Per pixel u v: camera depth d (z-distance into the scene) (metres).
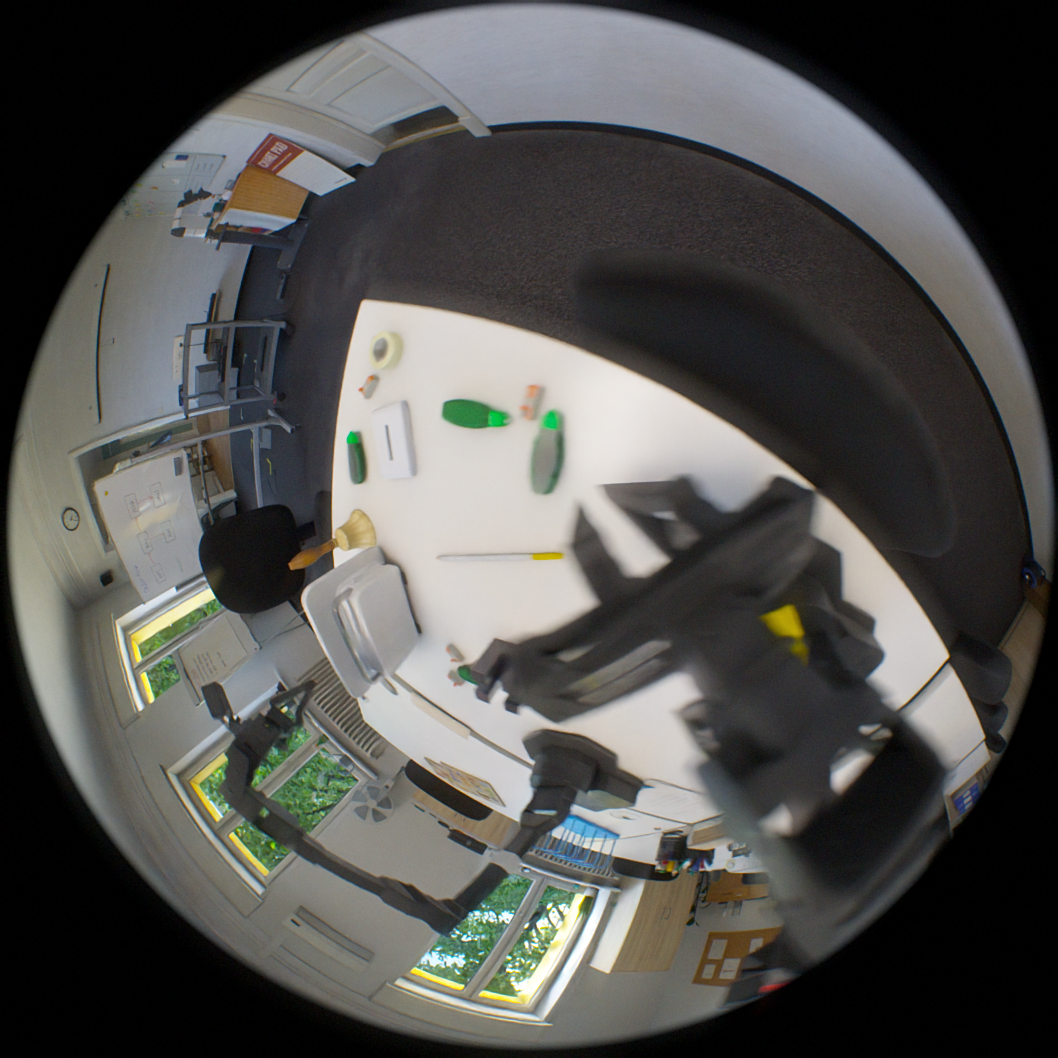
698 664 0.078
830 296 0.423
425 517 0.412
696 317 0.161
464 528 0.389
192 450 3.725
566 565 0.346
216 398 1.857
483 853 1.528
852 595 0.204
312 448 1.679
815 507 0.088
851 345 0.095
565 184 0.606
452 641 0.495
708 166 0.368
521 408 0.277
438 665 0.551
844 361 0.104
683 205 0.509
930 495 0.087
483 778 0.758
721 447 0.235
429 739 0.777
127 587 1.335
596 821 0.630
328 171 0.618
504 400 0.305
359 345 0.356
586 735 0.457
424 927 0.738
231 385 1.967
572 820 0.645
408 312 0.307
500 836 1.628
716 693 0.070
